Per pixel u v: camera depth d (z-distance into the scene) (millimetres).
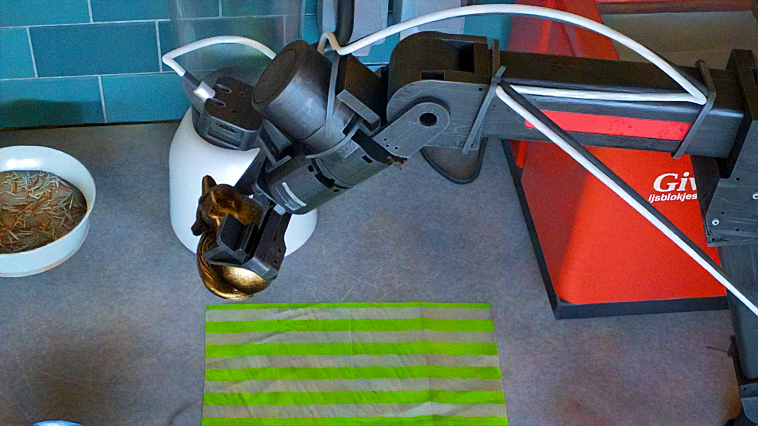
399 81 823
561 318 1227
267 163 937
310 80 832
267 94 847
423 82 811
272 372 1191
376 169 880
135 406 1161
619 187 769
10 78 1386
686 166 1077
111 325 1232
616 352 1219
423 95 819
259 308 1250
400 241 1323
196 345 1215
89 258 1297
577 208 1130
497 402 1171
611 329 1240
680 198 1108
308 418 1154
